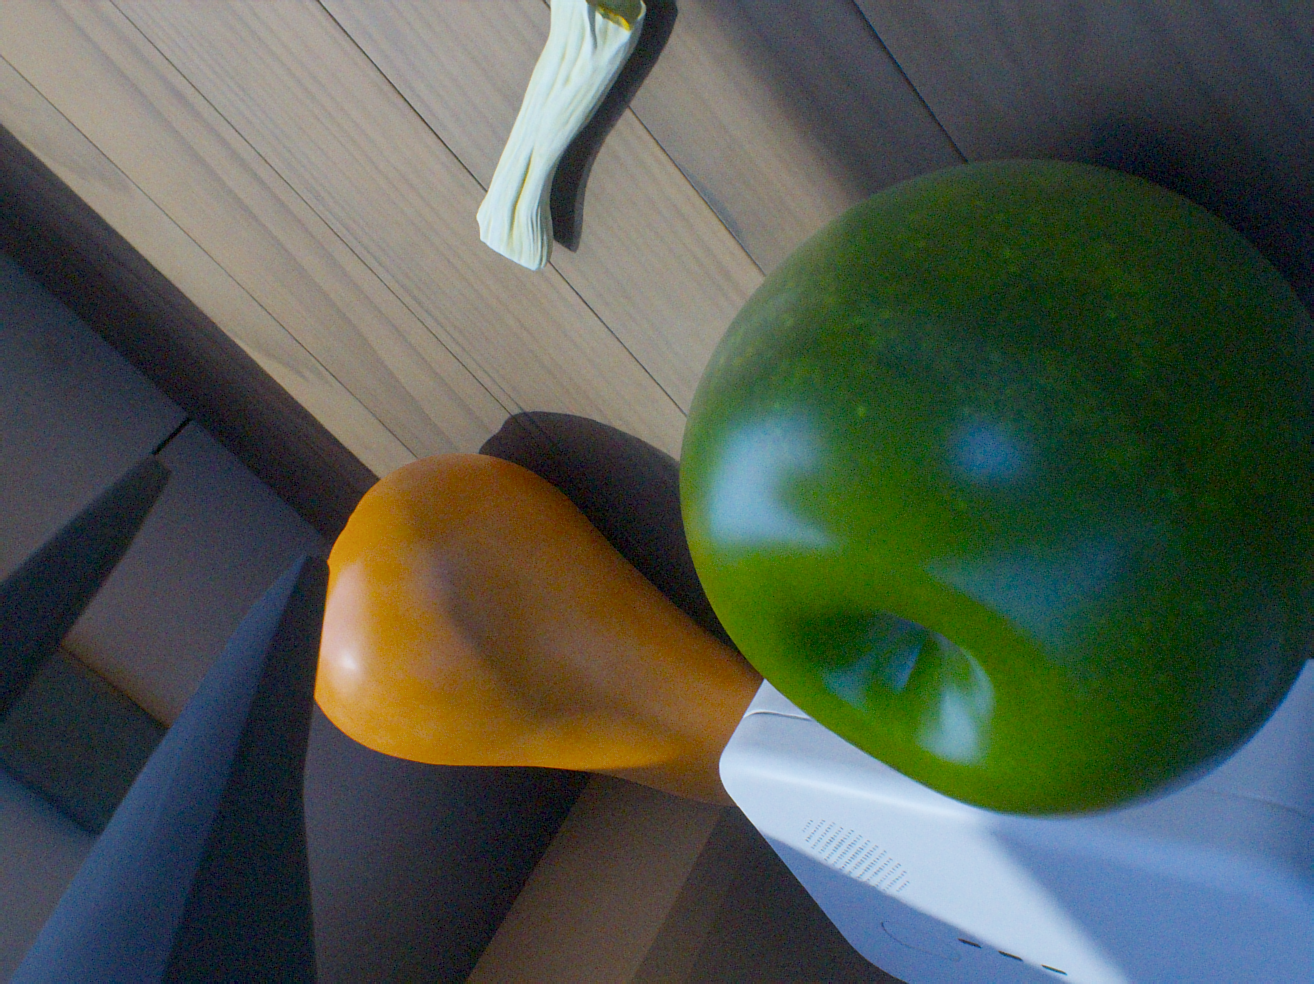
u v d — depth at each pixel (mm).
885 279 134
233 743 118
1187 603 123
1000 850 220
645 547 298
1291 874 186
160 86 262
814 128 182
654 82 191
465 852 418
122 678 367
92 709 351
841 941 335
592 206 219
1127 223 136
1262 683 132
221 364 346
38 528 361
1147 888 203
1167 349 126
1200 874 193
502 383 278
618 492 286
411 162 237
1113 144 161
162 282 327
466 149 226
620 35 180
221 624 384
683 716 283
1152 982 226
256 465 387
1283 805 192
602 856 361
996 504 122
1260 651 129
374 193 250
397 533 260
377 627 257
